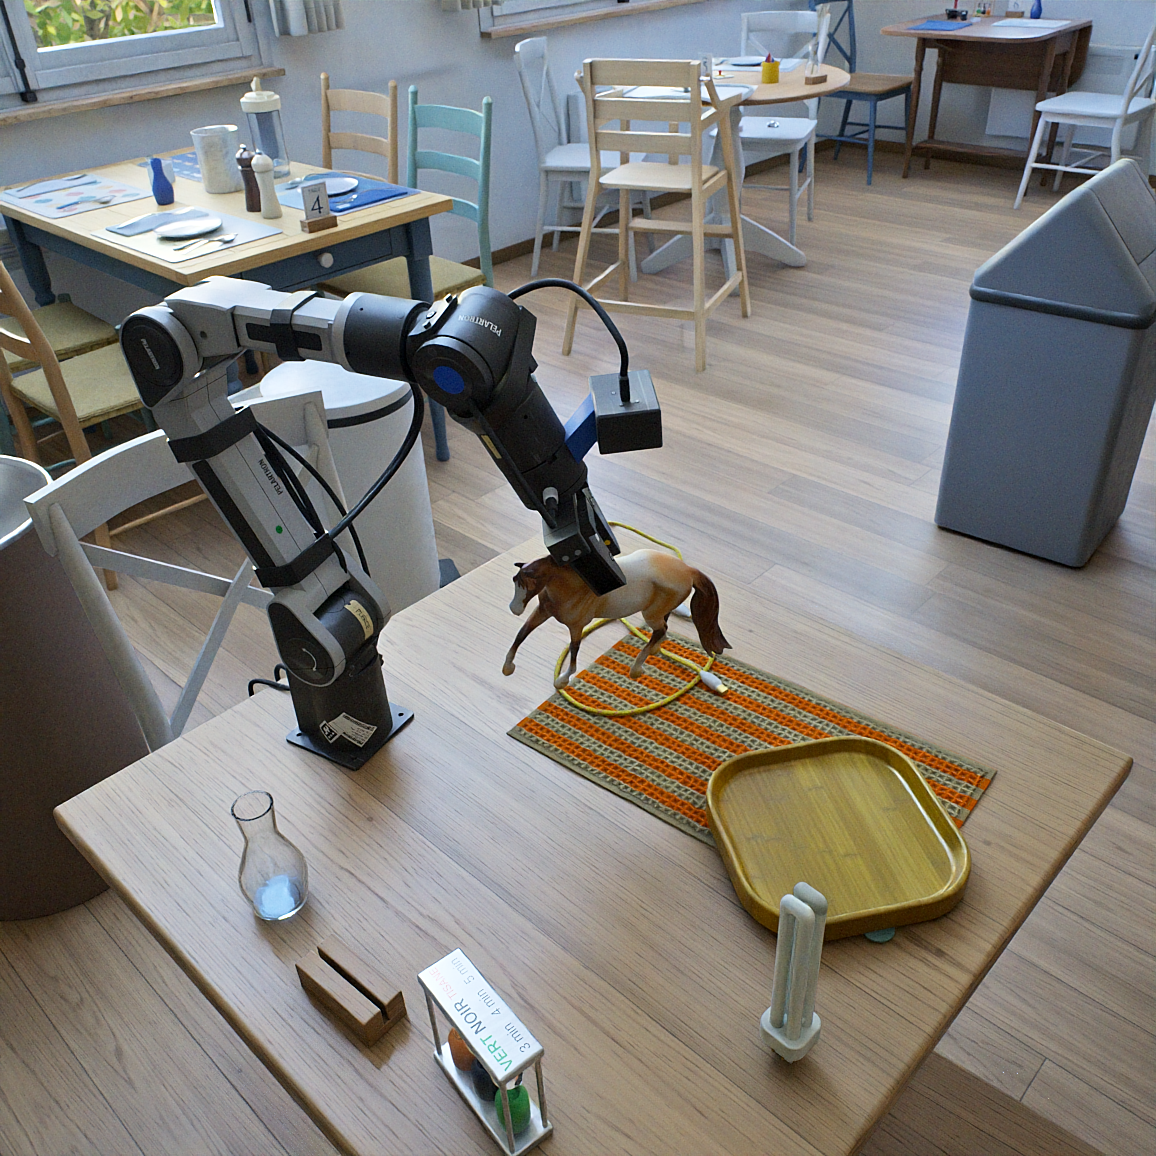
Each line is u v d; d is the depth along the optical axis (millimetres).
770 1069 722
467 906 847
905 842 864
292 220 2570
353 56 3781
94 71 3173
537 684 1074
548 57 4304
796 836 874
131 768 997
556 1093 715
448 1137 693
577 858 883
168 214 2606
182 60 3347
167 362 797
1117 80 5014
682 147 3322
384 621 977
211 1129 1460
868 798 906
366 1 3741
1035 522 2485
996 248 4511
